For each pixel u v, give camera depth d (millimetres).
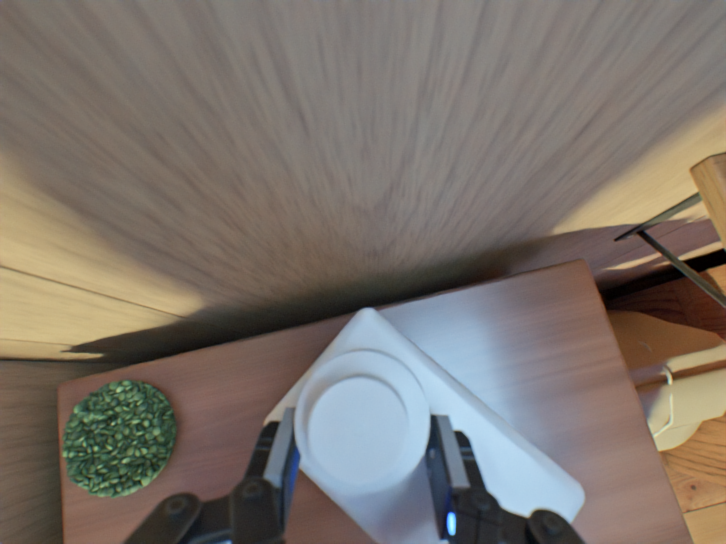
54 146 99
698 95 152
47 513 290
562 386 290
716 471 866
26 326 227
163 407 288
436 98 116
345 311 435
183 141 108
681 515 271
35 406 300
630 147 185
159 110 95
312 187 149
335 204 168
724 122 183
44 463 297
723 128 190
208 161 119
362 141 128
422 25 90
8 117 87
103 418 277
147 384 284
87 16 71
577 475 276
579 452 280
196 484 276
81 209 127
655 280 1124
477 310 303
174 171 120
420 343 297
